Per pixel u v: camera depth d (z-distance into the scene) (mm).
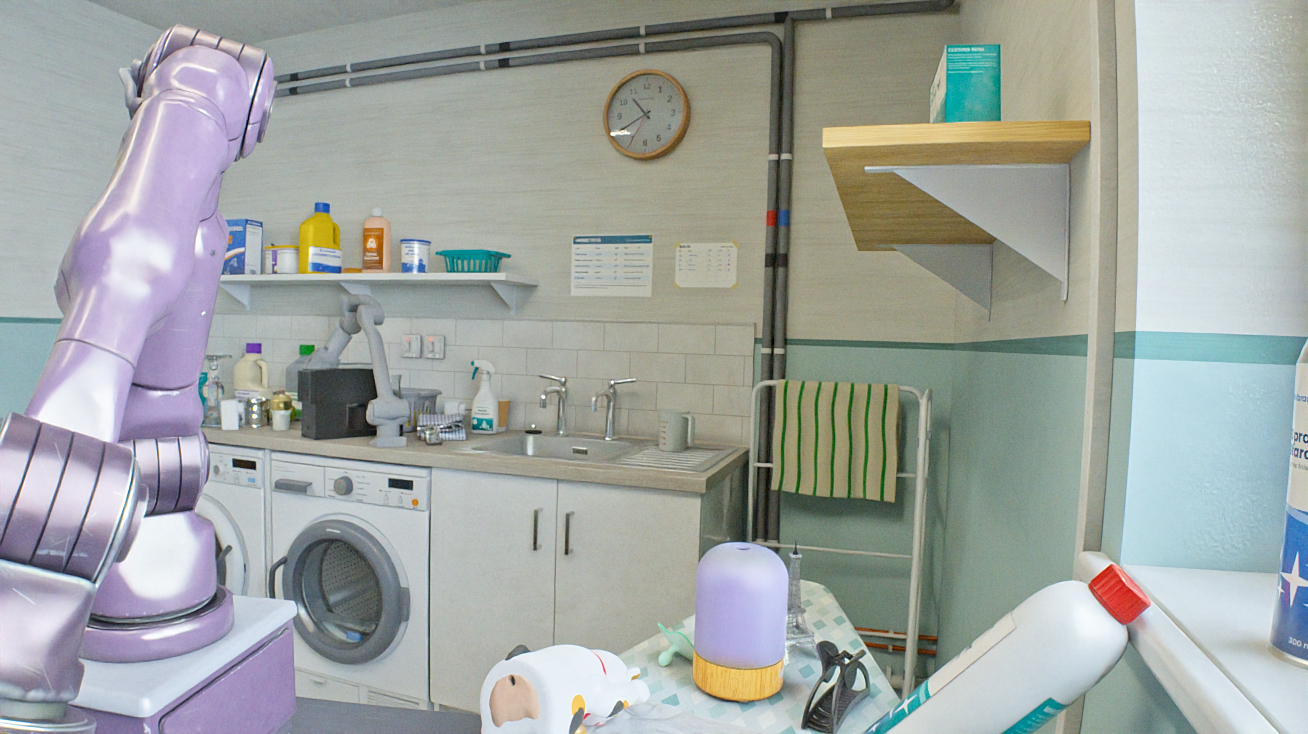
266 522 2291
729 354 2406
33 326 2447
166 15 2718
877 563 2281
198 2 2620
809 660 784
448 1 2680
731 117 2399
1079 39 712
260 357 2709
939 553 2222
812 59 2313
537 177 2624
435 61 2752
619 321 2526
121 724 448
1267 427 507
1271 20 497
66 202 2540
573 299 2589
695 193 2442
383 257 2672
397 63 2763
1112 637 412
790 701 690
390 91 2819
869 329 2276
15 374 2388
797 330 2345
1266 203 504
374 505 2153
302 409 2278
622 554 1906
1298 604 345
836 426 2211
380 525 2145
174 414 509
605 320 2541
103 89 2641
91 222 267
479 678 2050
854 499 2300
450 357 2741
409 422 2512
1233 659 358
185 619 521
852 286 2289
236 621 587
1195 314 523
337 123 2903
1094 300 602
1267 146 502
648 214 2496
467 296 2724
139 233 273
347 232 2893
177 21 2782
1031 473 926
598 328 2551
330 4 2689
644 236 2500
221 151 343
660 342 2480
